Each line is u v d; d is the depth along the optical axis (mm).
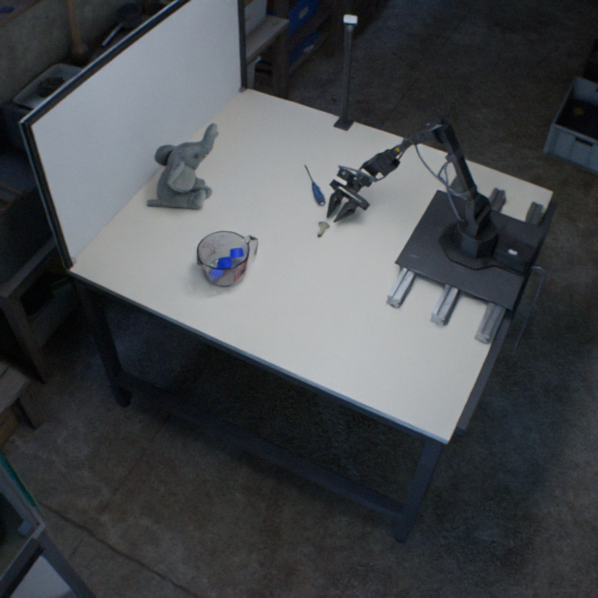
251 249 2287
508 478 2686
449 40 4669
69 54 3068
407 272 2192
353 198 2295
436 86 4303
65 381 2933
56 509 2573
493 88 4316
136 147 2335
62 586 2164
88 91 1990
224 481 2672
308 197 2442
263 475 2691
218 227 2347
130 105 2208
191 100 2532
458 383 1983
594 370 3003
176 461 2719
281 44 3712
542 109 4196
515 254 2156
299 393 2922
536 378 2977
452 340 2075
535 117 4140
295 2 4178
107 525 2543
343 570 2458
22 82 2870
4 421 2685
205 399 2896
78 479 2656
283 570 2456
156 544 2504
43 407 2851
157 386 2930
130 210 2394
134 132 2290
